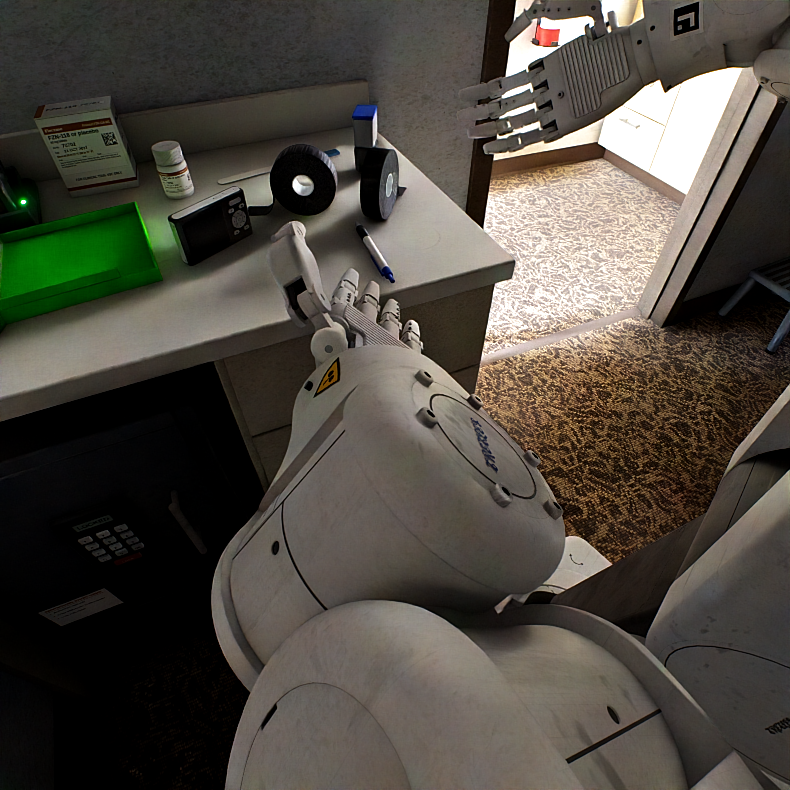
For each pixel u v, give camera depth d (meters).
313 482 0.135
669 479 1.423
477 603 0.124
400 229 0.626
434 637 0.086
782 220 1.711
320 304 0.230
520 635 0.121
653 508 1.360
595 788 0.085
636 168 2.718
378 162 0.579
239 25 0.711
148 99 0.730
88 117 0.626
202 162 0.763
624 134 2.627
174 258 0.582
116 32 0.659
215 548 0.871
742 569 0.216
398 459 0.114
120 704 1.037
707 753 0.110
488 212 2.462
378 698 0.081
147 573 0.839
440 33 0.832
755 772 0.600
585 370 1.720
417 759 0.072
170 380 0.641
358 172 0.737
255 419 0.607
